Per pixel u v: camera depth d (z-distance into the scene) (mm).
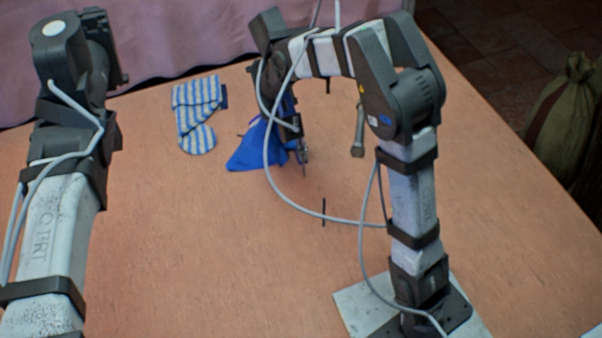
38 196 466
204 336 853
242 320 871
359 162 1106
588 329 838
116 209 1036
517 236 970
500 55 2711
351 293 887
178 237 987
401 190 683
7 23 1084
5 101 1165
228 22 1296
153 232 996
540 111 1903
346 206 1027
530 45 2767
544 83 2551
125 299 902
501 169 1083
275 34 851
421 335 792
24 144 1169
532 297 884
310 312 877
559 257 936
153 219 1017
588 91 1822
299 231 989
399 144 631
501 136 1149
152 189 1069
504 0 3080
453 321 838
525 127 2007
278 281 918
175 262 950
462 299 864
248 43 1368
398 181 681
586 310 862
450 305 857
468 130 1164
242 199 1046
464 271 923
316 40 729
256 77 970
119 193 1064
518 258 938
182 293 907
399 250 738
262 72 975
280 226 998
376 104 619
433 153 660
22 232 1002
